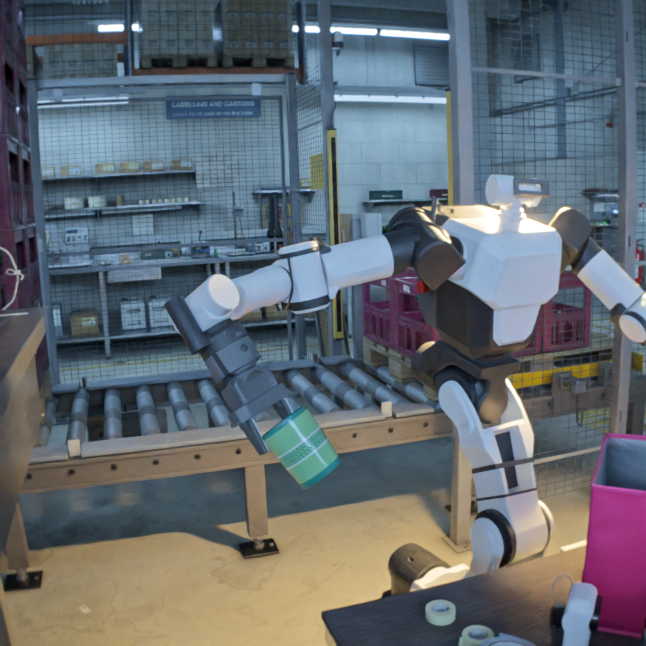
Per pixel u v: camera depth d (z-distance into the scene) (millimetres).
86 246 6413
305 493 3234
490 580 1283
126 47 6690
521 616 1154
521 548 1498
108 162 6602
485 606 1196
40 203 4119
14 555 2381
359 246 1342
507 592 1236
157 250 6357
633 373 3254
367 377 3405
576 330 3167
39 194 4108
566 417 4129
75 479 2411
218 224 7039
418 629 1141
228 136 6914
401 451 3726
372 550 2664
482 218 1530
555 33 10952
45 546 2726
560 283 3096
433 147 7607
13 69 2508
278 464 3610
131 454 2456
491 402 1585
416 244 1363
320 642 2081
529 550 1517
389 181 7517
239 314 1198
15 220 2475
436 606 1184
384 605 1222
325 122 3779
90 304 6783
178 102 6697
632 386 3123
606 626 1080
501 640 1025
